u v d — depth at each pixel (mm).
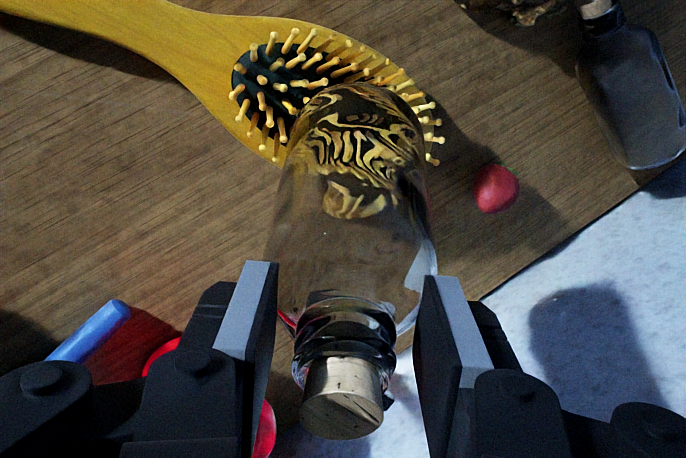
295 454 309
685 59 347
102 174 231
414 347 133
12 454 69
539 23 294
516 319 327
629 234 348
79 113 220
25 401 76
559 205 345
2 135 212
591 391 276
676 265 317
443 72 281
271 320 120
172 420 75
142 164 237
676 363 271
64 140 221
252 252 271
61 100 216
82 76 216
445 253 321
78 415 78
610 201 363
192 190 249
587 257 345
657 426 80
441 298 116
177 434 73
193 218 253
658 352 279
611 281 324
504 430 79
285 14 240
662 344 282
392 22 261
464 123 296
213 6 227
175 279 260
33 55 208
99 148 228
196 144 243
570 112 323
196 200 251
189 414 76
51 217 229
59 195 227
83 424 79
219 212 258
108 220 239
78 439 77
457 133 296
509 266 345
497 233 332
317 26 237
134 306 256
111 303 243
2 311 234
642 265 325
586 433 88
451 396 96
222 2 228
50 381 78
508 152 315
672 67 345
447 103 288
